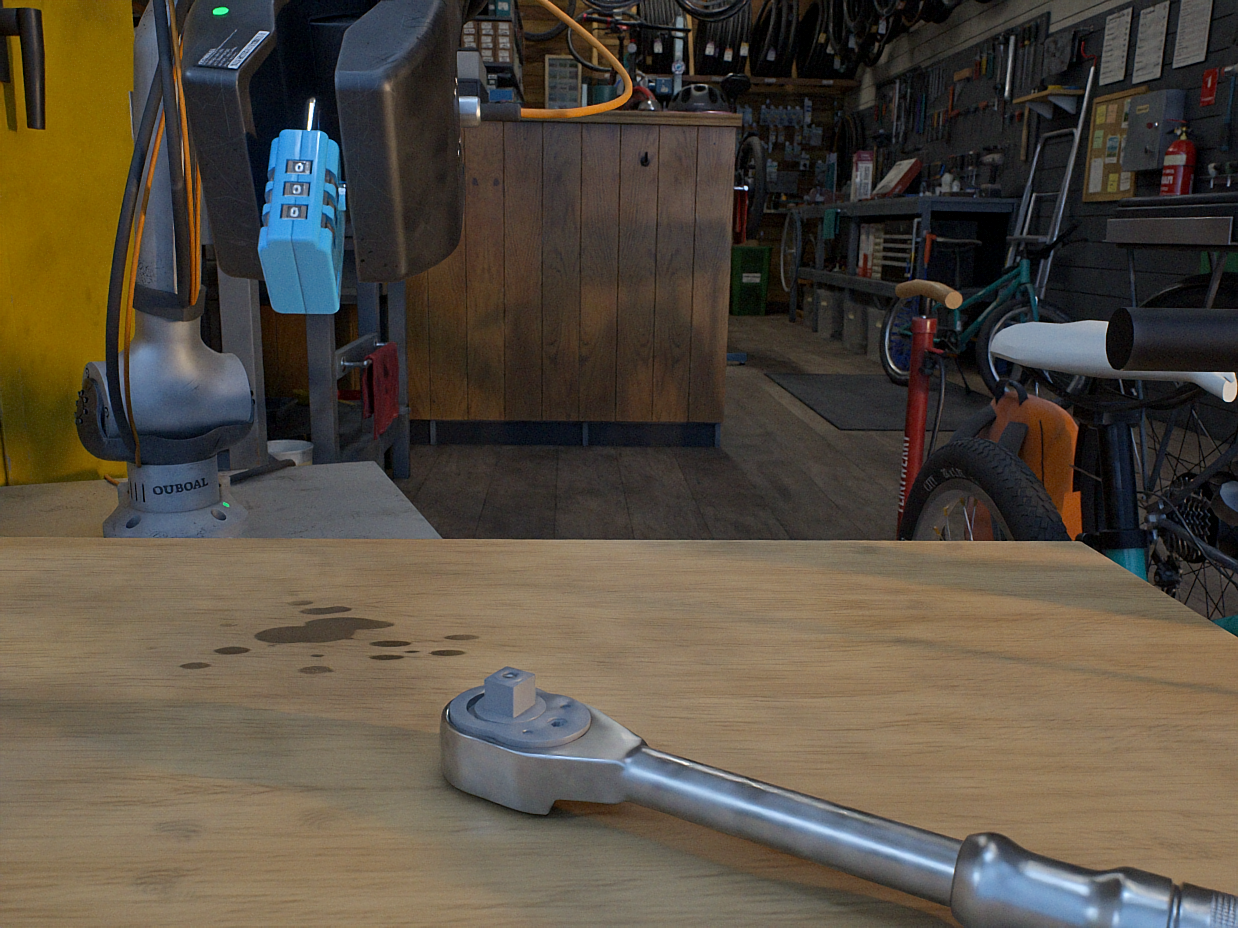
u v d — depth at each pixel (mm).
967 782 323
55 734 341
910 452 1747
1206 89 3887
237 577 497
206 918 253
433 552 541
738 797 275
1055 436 1881
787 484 3015
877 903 264
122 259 620
